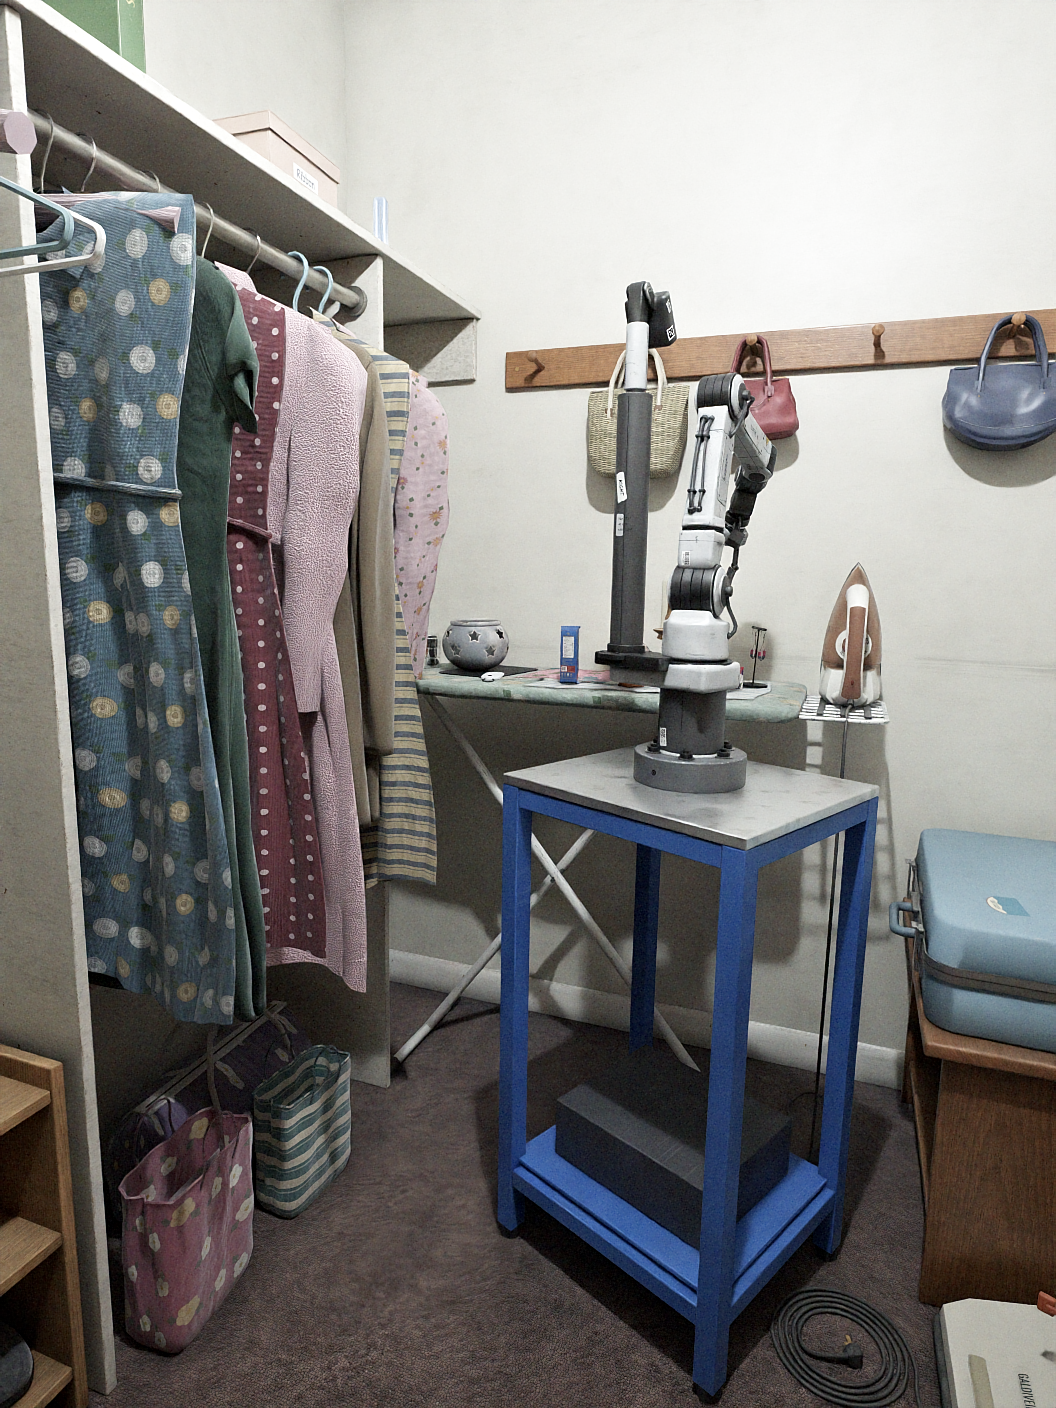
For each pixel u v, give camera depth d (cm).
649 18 175.1
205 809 101.7
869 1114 178.0
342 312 160.9
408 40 193.9
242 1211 132.7
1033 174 155.6
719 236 176.3
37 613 98.7
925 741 176.0
